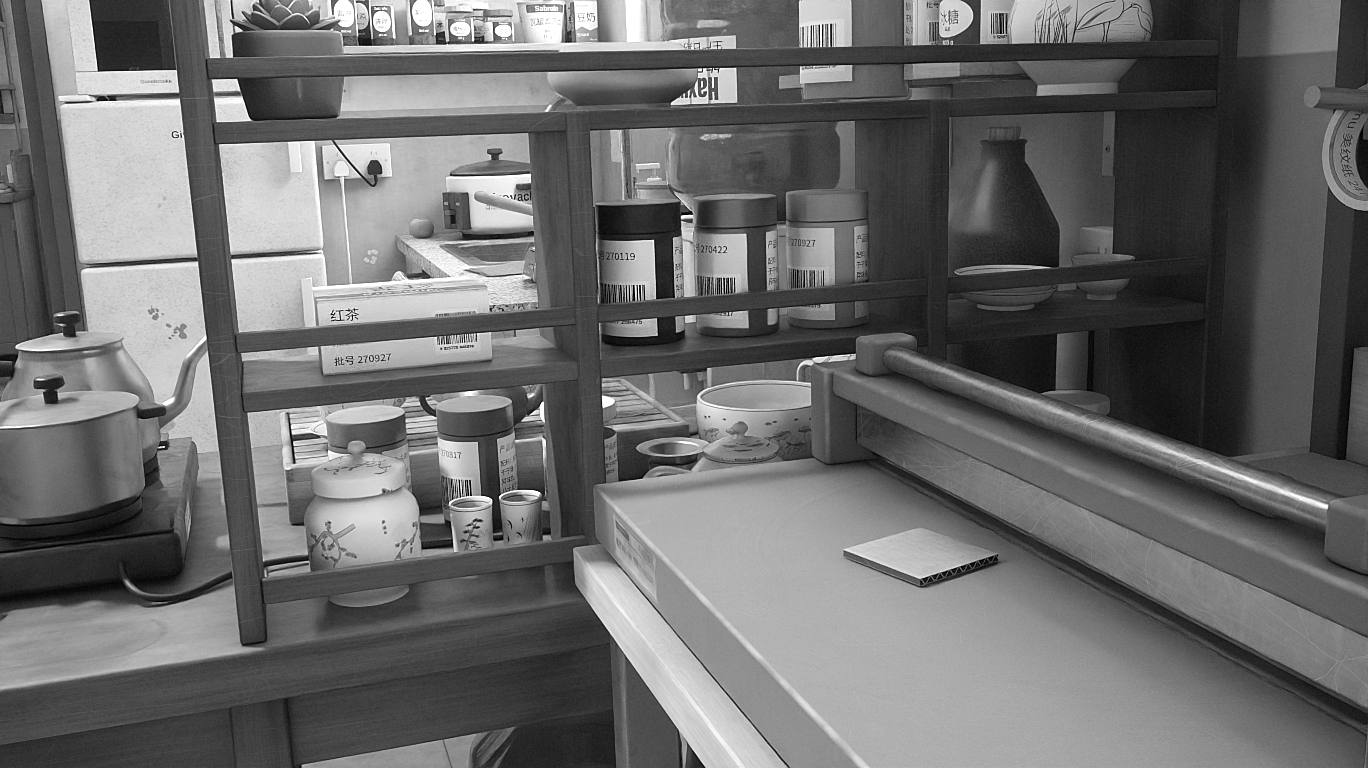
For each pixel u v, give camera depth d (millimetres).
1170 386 1289
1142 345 1325
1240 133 1253
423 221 3304
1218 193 1207
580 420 1052
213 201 931
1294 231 1200
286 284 2831
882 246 1206
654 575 802
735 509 872
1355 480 1031
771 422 1390
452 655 1040
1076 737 545
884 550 763
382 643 1020
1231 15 1175
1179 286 1262
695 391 2166
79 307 3206
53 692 948
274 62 928
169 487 1266
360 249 3406
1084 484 666
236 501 976
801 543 799
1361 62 1047
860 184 1237
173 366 2789
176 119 2699
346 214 3378
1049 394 1311
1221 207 1211
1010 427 765
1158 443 644
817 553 780
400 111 3373
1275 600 568
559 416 1128
